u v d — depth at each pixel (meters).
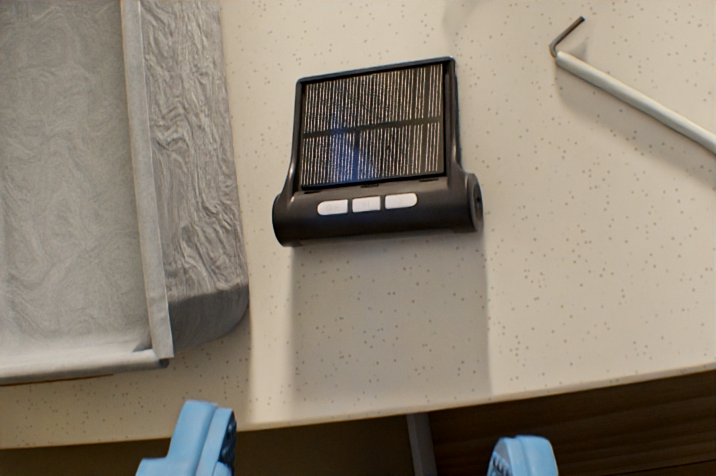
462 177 0.345
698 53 0.335
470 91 0.368
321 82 0.385
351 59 0.387
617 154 0.345
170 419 0.410
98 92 0.428
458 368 0.364
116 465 0.589
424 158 0.356
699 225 0.333
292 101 0.396
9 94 0.449
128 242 0.417
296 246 0.377
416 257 0.372
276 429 0.829
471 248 0.364
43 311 0.434
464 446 1.231
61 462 0.535
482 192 0.364
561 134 0.354
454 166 0.347
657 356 0.336
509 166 0.361
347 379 0.380
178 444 0.165
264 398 0.394
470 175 0.347
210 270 0.354
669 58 0.339
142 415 0.416
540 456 0.174
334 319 0.384
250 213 0.400
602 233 0.346
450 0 0.372
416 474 1.181
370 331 0.378
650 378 0.338
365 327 0.379
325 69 0.391
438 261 0.369
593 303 0.346
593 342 0.345
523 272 0.357
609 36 0.348
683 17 0.338
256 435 0.789
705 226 0.332
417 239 0.373
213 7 0.398
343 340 0.382
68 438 0.431
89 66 0.431
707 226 0.332
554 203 0.353
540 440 0.181
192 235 0.342
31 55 0.445
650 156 0.341
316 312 0.387
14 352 0.429
